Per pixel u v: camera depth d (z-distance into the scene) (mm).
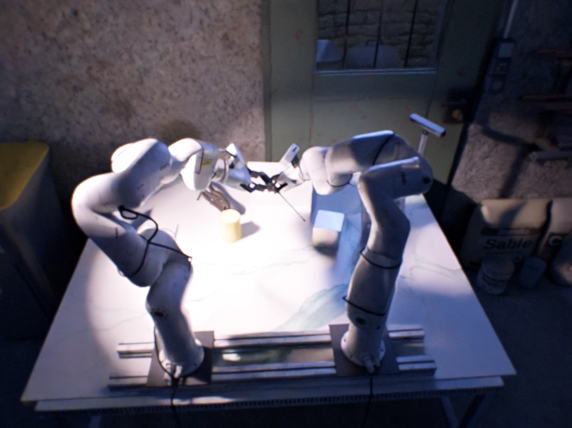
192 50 1815
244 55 1841
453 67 1891
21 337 2144
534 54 1909
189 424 1836
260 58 1856
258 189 1439
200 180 1232
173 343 1123
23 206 1722
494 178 2335
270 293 1487
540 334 2172
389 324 1381
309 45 1796
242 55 1840
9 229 1667
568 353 2084
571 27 1843
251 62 1863
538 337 2158
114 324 1390
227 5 1708
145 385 1193
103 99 1929
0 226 1646
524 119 2110
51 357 1296
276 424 1834
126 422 1844
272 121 2006
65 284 2136
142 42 1779
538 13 1802
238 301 1461
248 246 1673
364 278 937
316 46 1806
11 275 1835
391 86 1931
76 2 1663
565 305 2315
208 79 1897
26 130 1993
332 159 1079
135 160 921
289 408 1888
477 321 1386
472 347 1311
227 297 1475
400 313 1415
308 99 1948
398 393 1212
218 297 1475
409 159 945
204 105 1974
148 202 1899
